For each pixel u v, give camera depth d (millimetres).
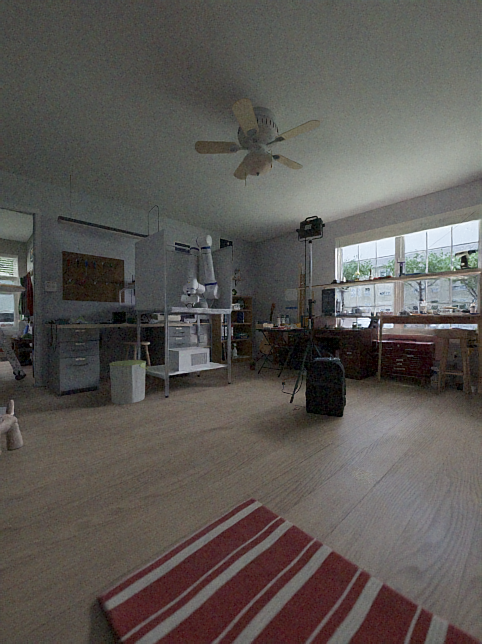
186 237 4683
